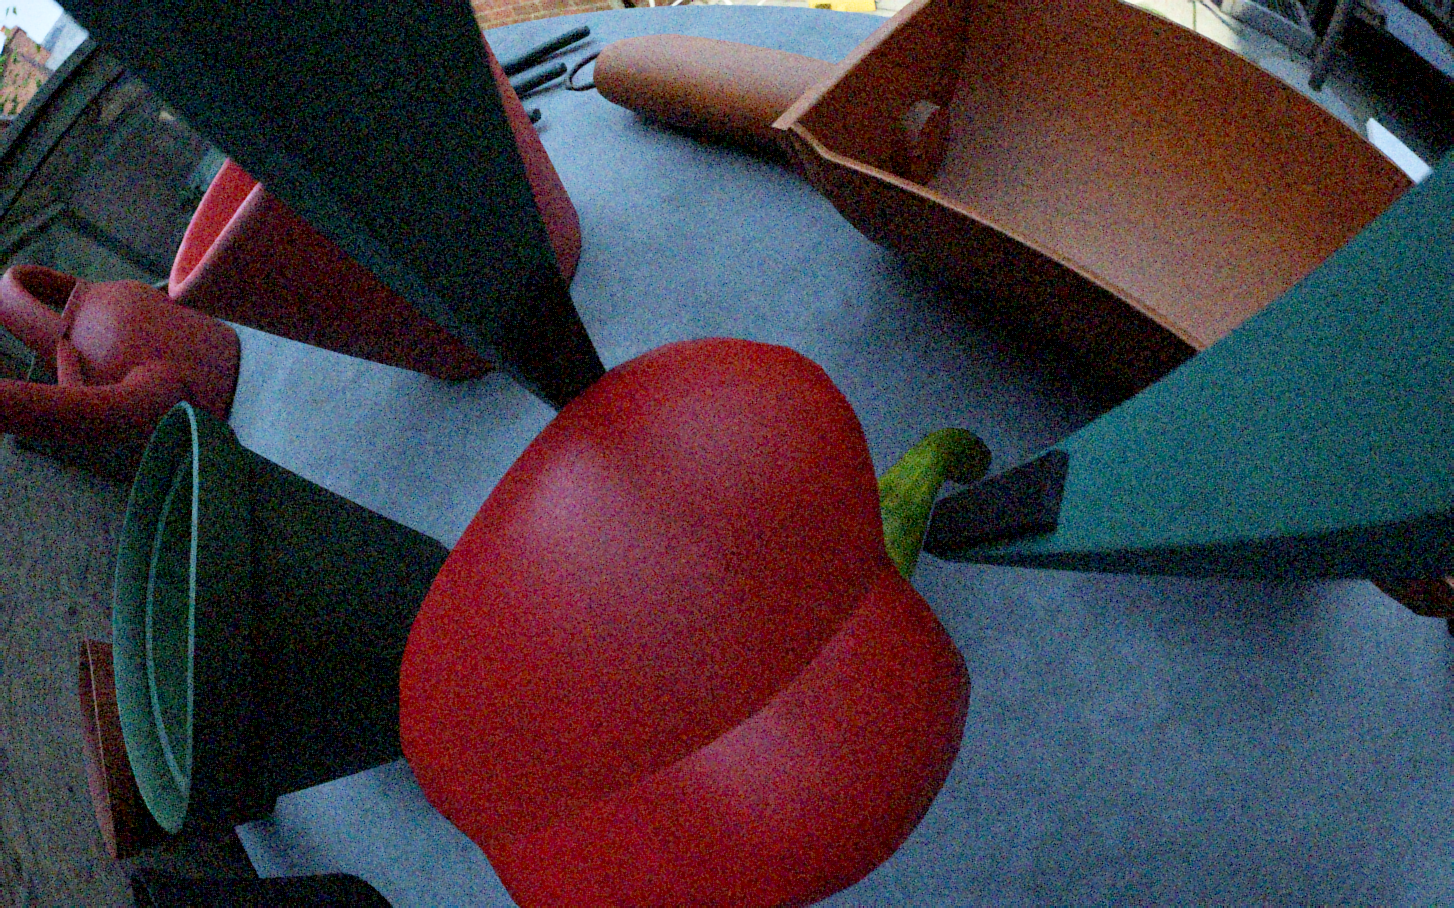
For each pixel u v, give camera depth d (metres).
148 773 0.058
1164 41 0.066
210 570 0.056
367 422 0.176
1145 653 0.081
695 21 0.189
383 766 0.132
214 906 0.063
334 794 0.136
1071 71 0.091
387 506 0.159
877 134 0.100
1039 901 0.071
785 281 0.132
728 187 0.148
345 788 0.135
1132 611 0.085
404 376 0.174
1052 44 0.089
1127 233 0.100
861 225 0.089
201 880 0.071
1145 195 0.094
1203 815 0.063
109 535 0.228
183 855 0.113
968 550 0.062
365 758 0.090
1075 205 0.106
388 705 0.093
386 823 0.125
